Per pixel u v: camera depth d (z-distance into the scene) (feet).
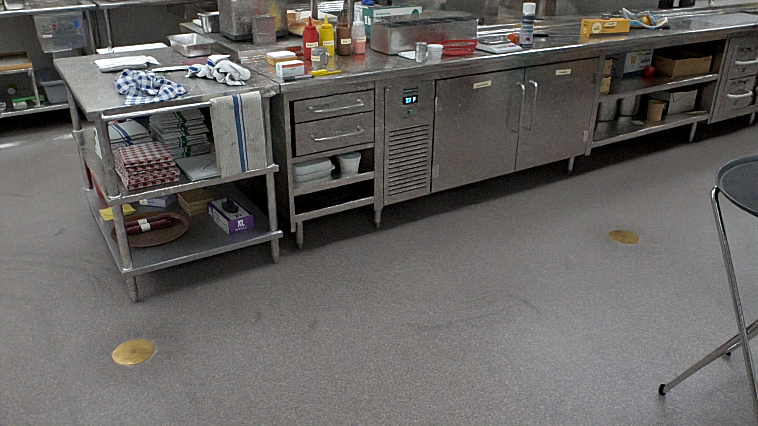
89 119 7.347
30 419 6.641
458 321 8.384
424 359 7.662
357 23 10.153
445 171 10.841
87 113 7.310
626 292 9.049
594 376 7.387
